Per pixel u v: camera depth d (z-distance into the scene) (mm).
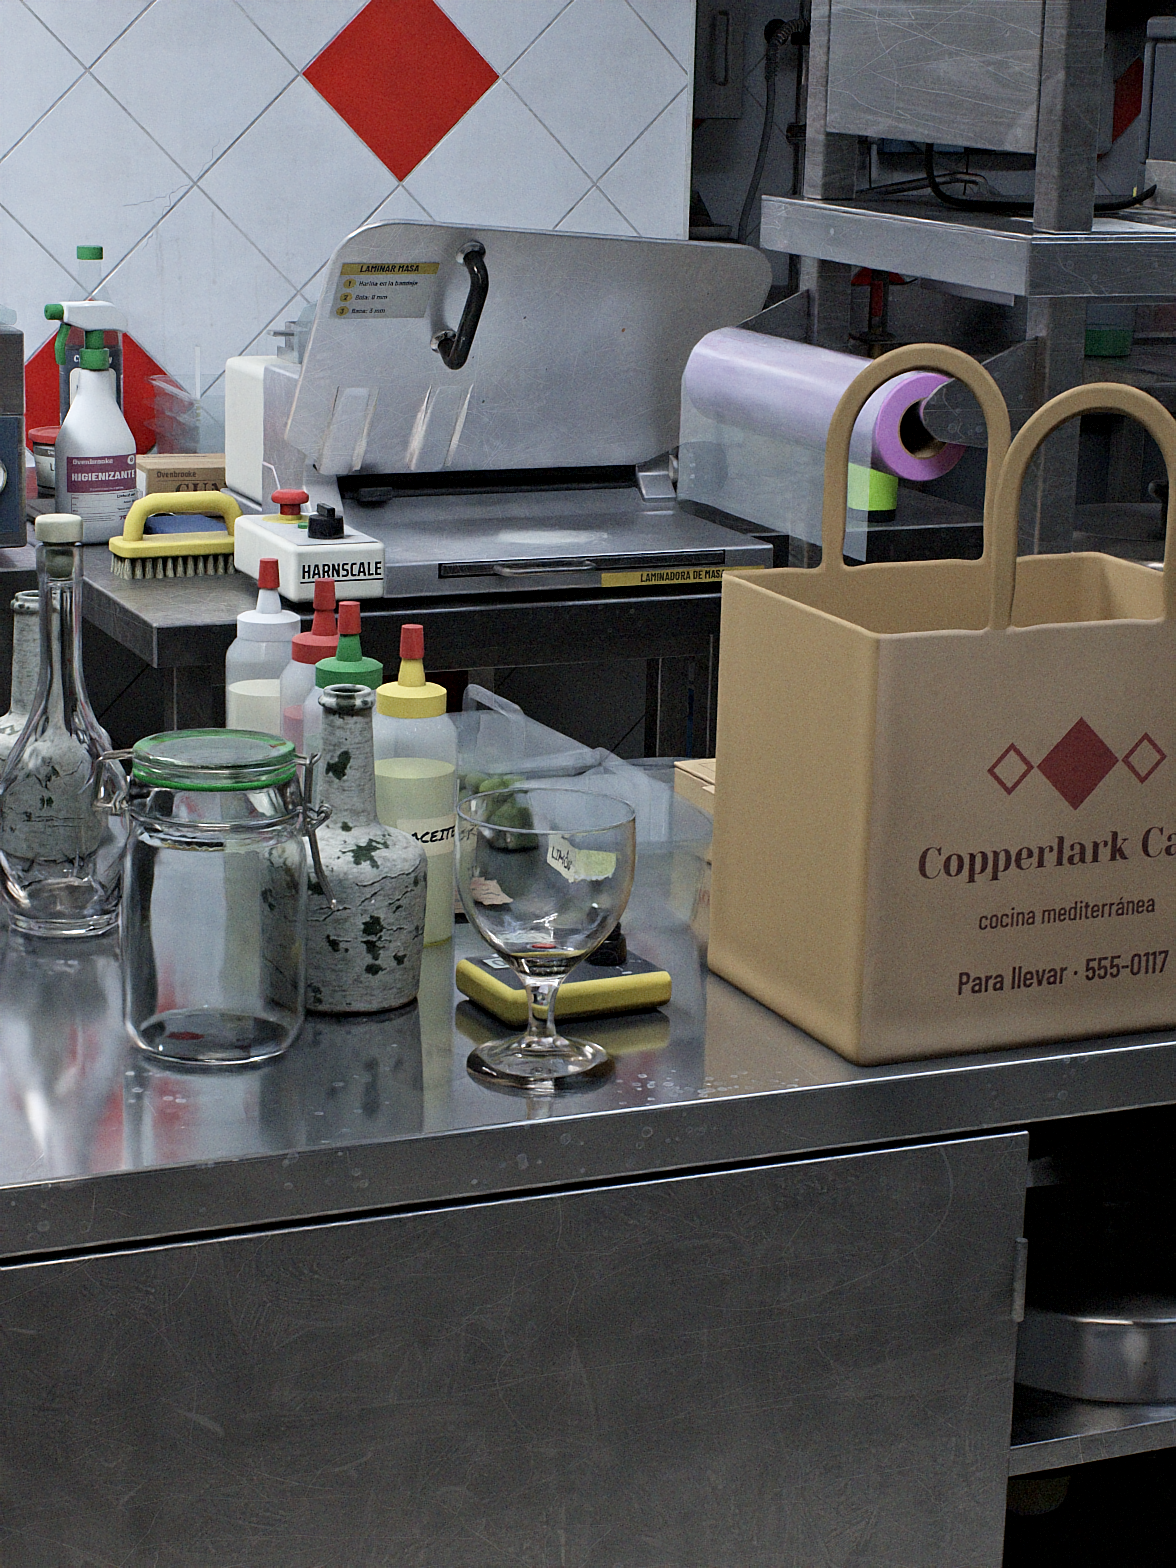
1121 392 1786
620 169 4439
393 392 3413
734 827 1946
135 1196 1639
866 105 2322
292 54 4217
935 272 2208
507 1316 1741
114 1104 1730
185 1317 1664
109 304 3571
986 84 2167
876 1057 1821
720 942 1976
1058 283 2107
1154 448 5277
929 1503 1885
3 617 3496
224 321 4264
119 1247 1647
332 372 3361
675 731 3859
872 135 2317
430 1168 1703
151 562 3411
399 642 3281
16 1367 1632
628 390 3525
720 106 5229
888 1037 1823
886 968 1811
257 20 4188
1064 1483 2206
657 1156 1758
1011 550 1781
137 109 4152
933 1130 1827
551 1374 1761
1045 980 1858
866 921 1801
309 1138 1687
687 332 3483
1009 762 1813
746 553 3420
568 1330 1758
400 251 3257
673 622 3401
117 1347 1652
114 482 3600
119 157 4157
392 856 1876
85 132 4132
